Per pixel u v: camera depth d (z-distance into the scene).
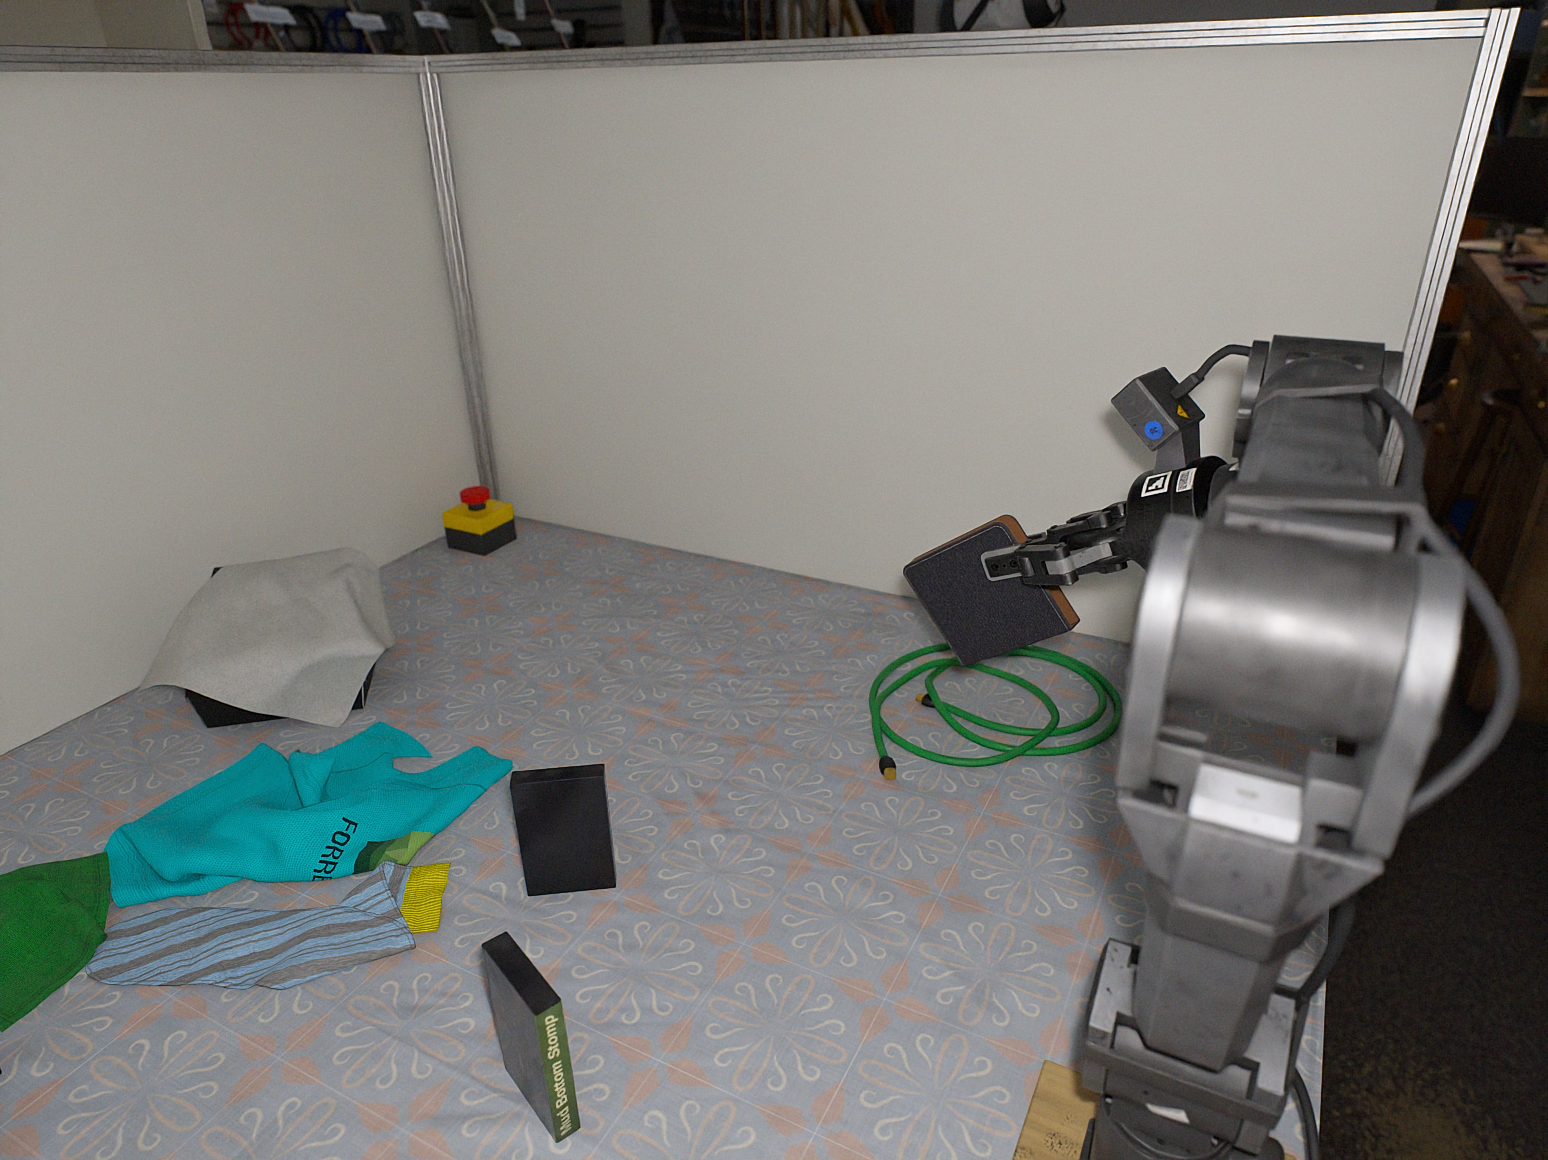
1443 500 3.432
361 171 1.212
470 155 1.290
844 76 1.034
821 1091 0.634
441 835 0.860
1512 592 2.321
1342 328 0.916
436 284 1.347
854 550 1.255
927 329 1.099
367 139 1.211
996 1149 0.597
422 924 0.765
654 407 1.311
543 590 1.282
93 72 0.936
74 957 0.740
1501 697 0.328
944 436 1.139
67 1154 0.605
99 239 0.968
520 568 1.343
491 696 1.058
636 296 1.257
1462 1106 1.590
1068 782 0.910
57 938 0.750
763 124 1.094
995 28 1.745
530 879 0.784
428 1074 0.650
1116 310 1.000
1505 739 2.462
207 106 1.035
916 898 0.783
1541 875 2.045
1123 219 0.965
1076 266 1.002
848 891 0.792
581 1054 0.662
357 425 1.277
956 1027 0.675
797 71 1.054
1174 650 0.309
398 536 1.372
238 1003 0.704
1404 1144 1.535
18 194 0.902
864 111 1.038
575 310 1.309
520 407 1.420
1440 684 0.278
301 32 4.290
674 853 0.835
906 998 0.698
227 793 0.910
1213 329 0.966
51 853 0.849
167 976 0.724
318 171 1.161
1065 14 2.600
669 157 1.161
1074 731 0.975
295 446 1.203
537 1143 0.606
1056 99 0.951
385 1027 0.684
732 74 1.088
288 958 0.726
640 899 0.788
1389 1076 1.640
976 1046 0.662
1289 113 0.871
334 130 1.169
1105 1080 0.507
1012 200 1.005
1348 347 0.513
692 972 0.722
